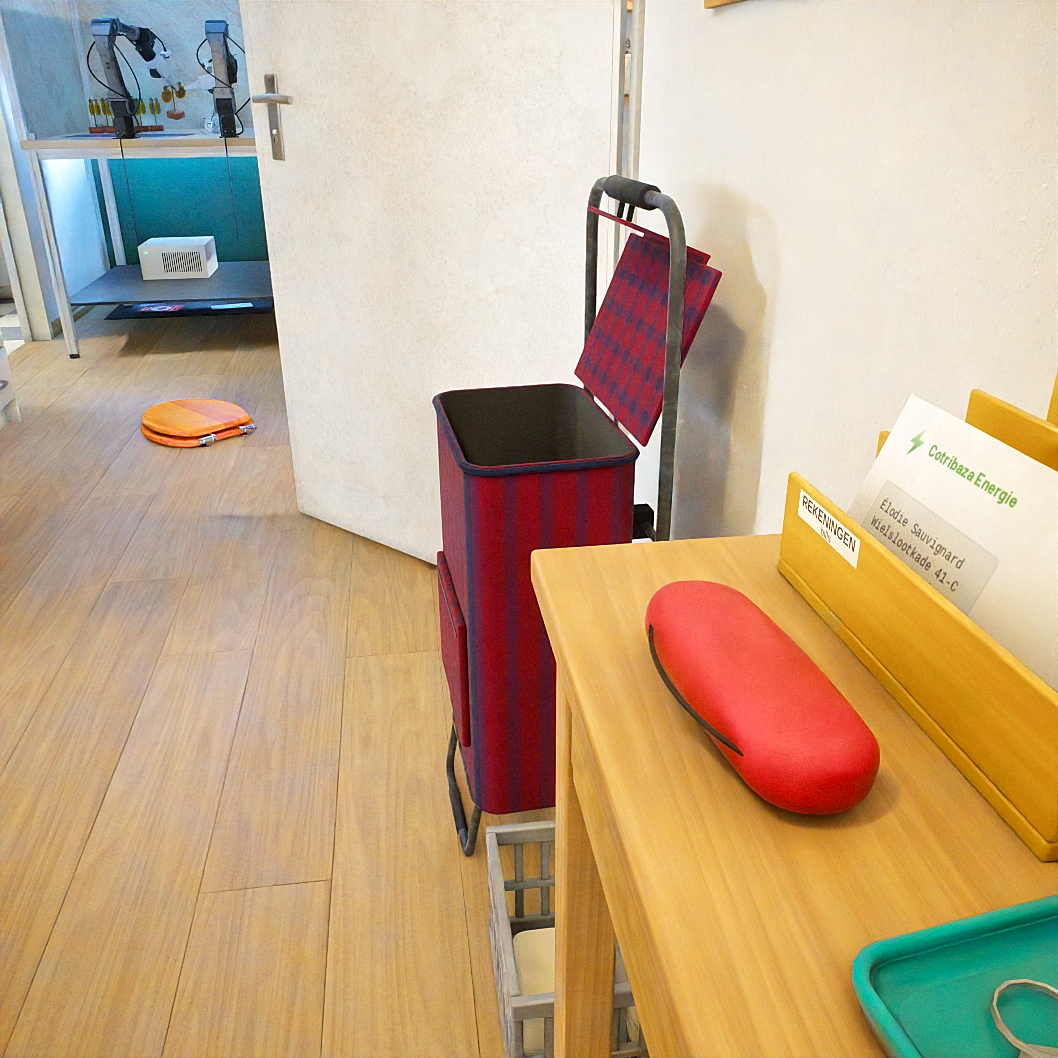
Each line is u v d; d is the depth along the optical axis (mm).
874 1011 289
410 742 1724
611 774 415
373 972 1276
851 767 373
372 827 1526
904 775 413
